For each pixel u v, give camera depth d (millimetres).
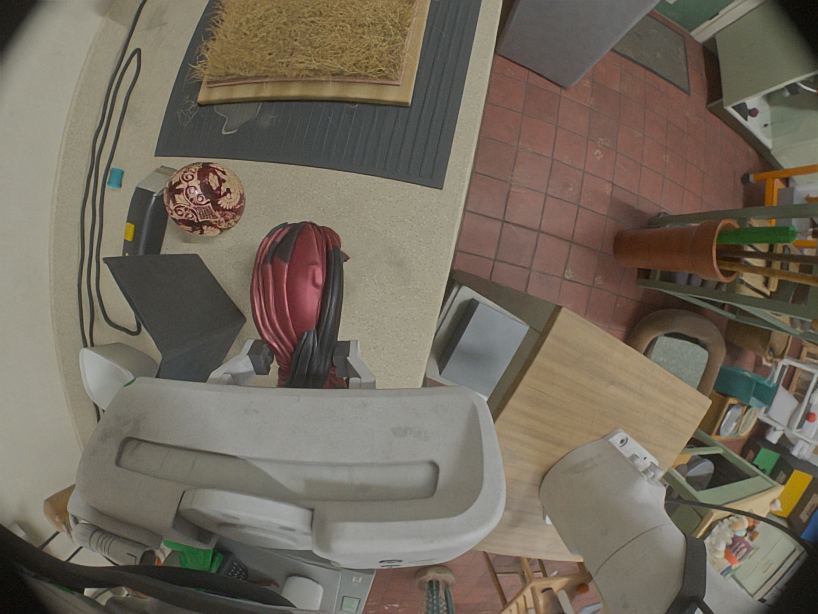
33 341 219
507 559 1348
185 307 212
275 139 254
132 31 216
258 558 308
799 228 649
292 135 253
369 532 65
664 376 292
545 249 1032
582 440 307
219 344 256
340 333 291
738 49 569
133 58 229
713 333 913
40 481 198
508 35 762
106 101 236
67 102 190
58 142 202
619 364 289
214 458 89
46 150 188
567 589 837
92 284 288
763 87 510
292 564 306
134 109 245
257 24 204
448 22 228
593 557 195
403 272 279
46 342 243
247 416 106
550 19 610
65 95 182
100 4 154
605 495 235
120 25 199
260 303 143
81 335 302
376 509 78
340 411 114
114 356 258
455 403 120
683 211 977
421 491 88
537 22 646
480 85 244
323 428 106
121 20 196
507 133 958
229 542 304
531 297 360
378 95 234
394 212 269
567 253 1032
